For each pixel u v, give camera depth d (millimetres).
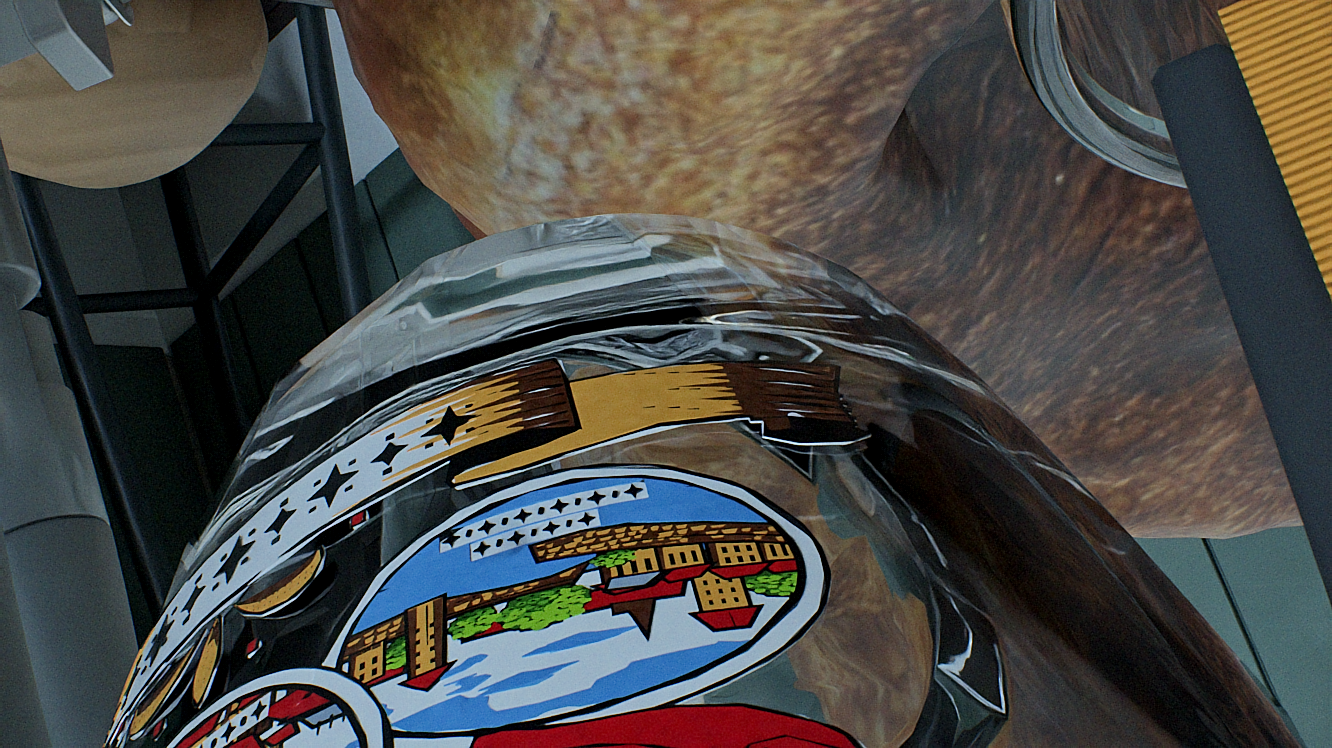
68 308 1791
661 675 71
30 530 175
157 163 257
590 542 77
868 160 227
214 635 83
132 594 2211
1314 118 58
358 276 1924
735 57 211
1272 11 62
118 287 2356
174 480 2301
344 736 73
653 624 73
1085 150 254
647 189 223
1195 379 284
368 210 2194
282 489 89
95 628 173
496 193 227
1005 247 253
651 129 216
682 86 212
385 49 225
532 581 76
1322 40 60
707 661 71
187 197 2188
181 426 2336
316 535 84
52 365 187
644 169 221
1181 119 61
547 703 70
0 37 202
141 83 245
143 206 2387
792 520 77
